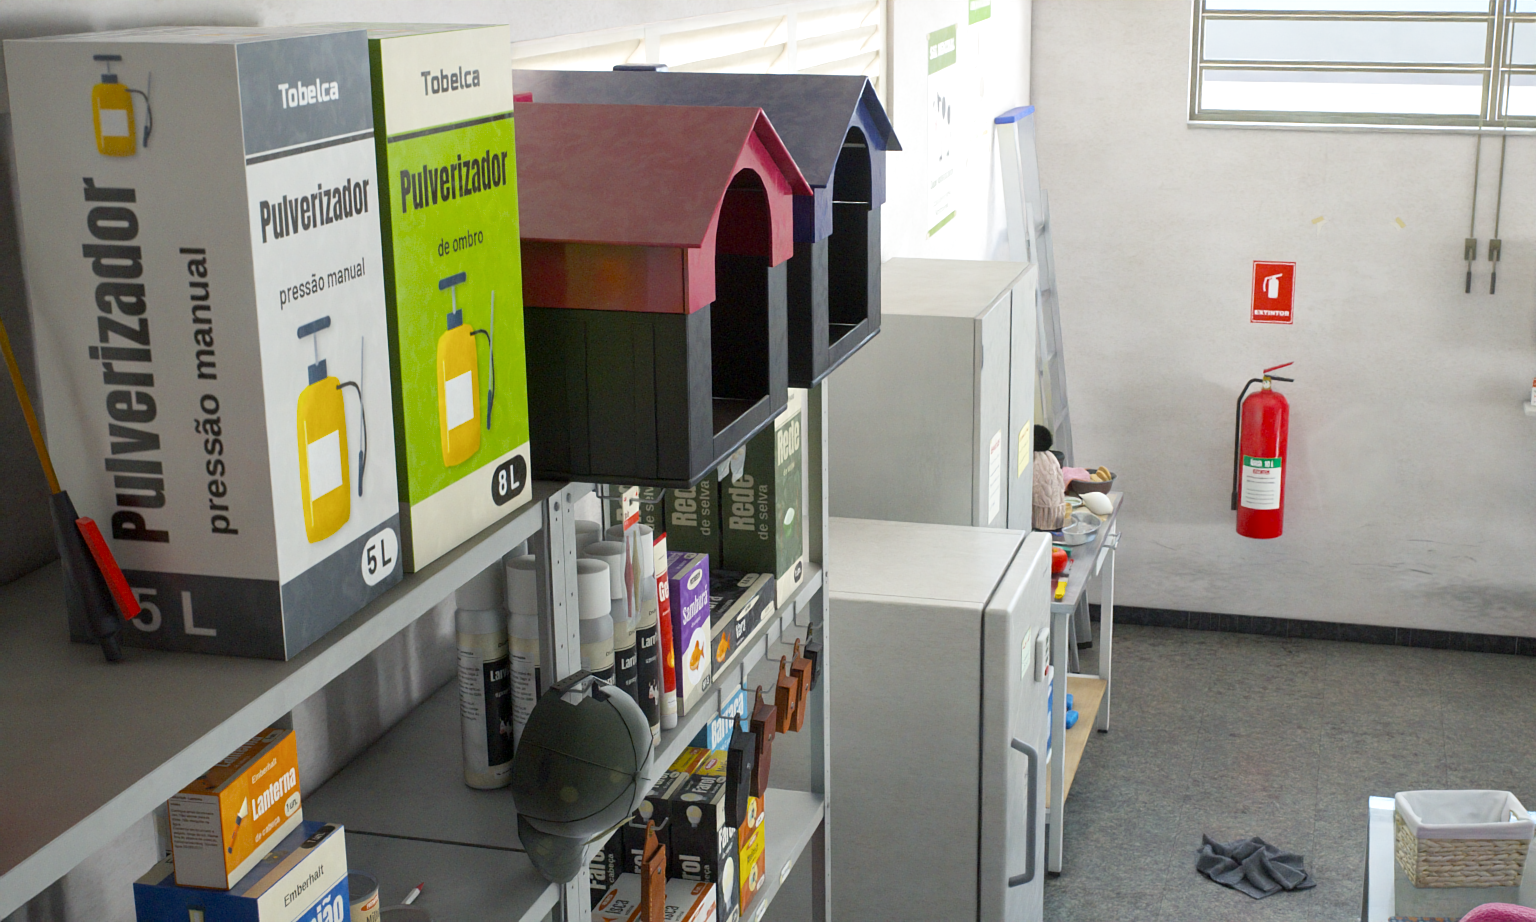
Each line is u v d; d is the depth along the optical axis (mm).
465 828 2452
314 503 1765
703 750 3211
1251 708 7251
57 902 2059
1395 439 7678
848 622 4129
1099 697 6818
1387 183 7441
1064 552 5988
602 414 2246
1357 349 7624
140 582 1745
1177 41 7490
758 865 3211
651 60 3665
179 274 1658
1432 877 3923
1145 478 7954
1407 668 7636
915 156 5783
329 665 1767
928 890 4245
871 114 2924
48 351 1705
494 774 2555
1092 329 7850
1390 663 7687
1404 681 7506
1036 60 7633
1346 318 7604
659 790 3015
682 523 3228
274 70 1655
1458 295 7484
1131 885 5925
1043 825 4718
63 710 1627
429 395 1970
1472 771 6713
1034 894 4641
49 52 1632
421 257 1934
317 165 1735
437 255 1965
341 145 1775
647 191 2220
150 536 1731
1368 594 7859
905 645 4112
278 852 1783
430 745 2699
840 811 4247
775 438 3153
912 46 5656
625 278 2191
